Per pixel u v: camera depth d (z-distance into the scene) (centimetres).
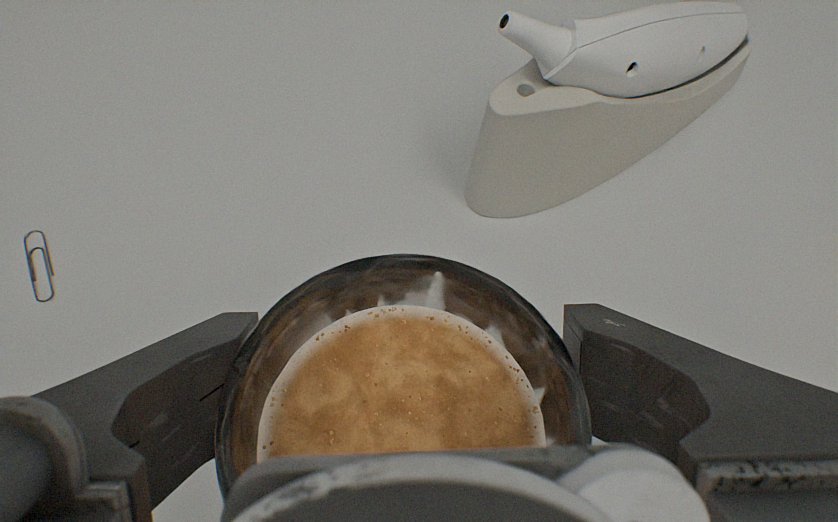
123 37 29.6
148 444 12.2
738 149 29.0
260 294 24.4
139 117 27.7
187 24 30.2
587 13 32.2
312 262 25.2
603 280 25.6
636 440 13.8
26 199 25.6
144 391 12.1
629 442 14.1
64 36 29.4
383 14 31.3
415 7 31.7
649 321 25.0
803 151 29.2
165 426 12.7
